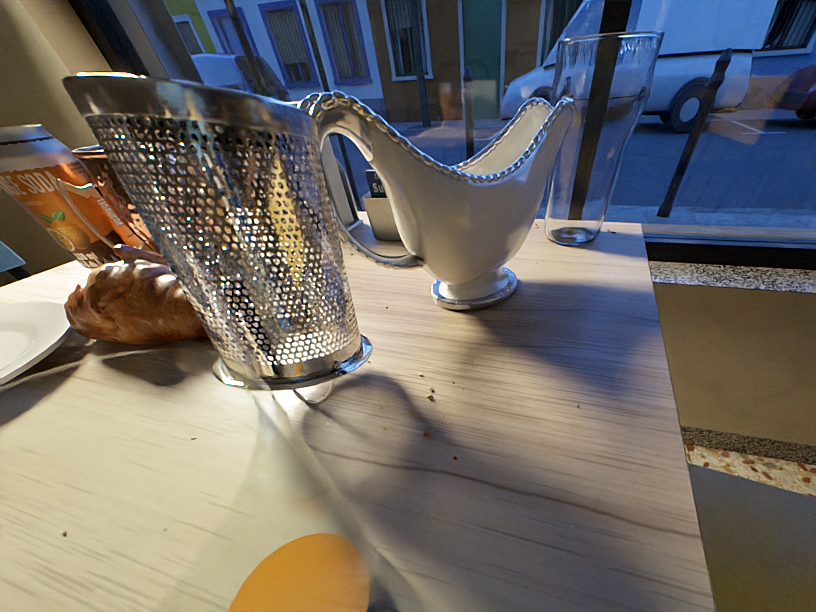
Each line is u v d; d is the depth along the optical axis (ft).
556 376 0.623
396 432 0.543
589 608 0.353
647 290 0.844
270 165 0.332
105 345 0.779
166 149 0.292
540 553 0.396
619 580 0.371
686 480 0.455
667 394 0.575
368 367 0.671
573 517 0.426
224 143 0.302
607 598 0.359
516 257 1.035
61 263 3.827
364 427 0.554
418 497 0.456
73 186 0.838
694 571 0.374
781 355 2.400
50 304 0.830
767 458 3.248
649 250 2.353
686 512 0.423
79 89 0.271
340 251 0.466
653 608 0.350
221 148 0.303
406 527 0.427
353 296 0.898
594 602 0.357
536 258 1.022
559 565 0.385
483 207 0.647
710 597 0.355
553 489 0.455
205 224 0.333
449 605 0.361
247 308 0.394
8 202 3.275
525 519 0.427
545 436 0.522
